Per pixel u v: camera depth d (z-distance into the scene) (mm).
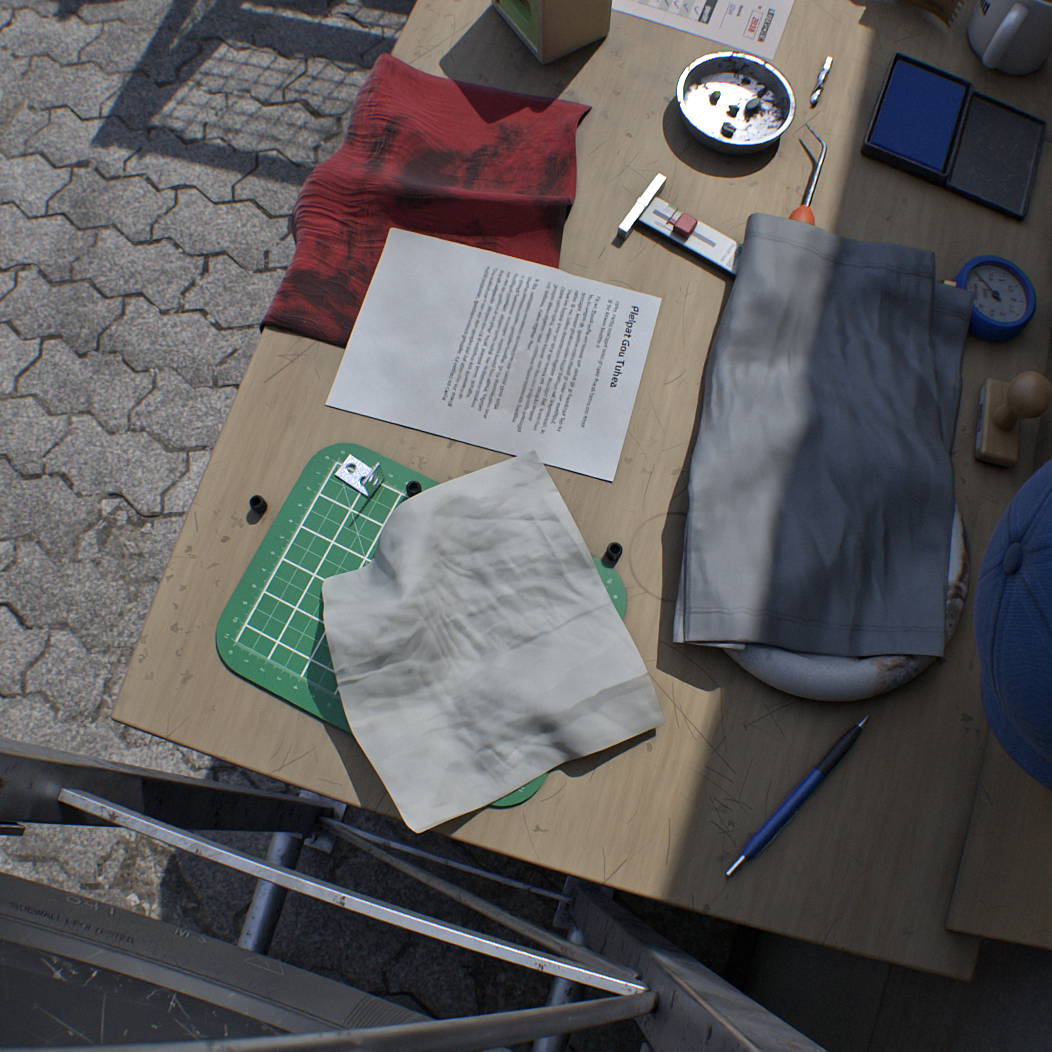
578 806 661
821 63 829
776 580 672
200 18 1882
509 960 559
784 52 831
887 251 746
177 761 1494
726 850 654
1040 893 526
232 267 1723
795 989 1163
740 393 714
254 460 724
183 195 1764
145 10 1891
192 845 575
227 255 1732
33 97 1832
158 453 1629
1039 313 765
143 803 723
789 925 640
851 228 782
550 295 759
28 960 407
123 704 676
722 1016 387
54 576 1570
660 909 1443
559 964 559
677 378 744
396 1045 260
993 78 830
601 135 803
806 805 662
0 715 1508
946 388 740
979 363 751
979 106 817
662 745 672
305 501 713
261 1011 439
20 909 436
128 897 1438
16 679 1524
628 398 739
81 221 1750
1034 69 823
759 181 793
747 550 679
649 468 725
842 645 677
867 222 784
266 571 699
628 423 733
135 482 1615
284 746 670
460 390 739
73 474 1618
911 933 638
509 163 792
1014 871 567
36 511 1600
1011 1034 641
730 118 806
